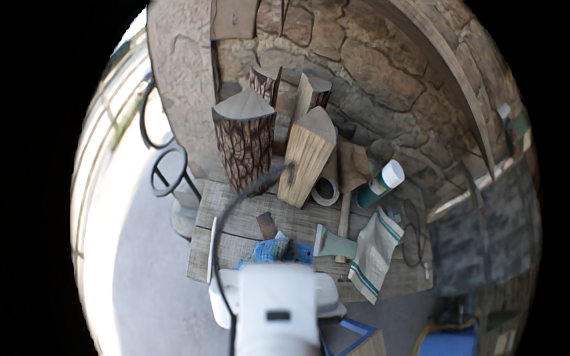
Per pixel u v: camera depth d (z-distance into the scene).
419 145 0.511
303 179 0.320
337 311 0.186
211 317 0.847
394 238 0.509
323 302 0.182
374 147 0.589
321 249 0.406
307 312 0.108
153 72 0.194
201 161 0.707
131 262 0.635
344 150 0.506
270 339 0.095
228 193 0.382
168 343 0.613
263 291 0.101
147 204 0.842
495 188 0.630
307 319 0.108
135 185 0.803
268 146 0.273
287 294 0.105
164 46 0.139
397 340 1.233
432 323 1.304
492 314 0.619
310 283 0.111
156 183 0.925
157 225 0.853
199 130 0.516
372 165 0.512
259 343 0.092
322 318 0.170
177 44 0.166
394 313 1.319
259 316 0.098
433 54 0.123
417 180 0.730
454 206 1.288
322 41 0.269
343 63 0.320
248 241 0.365
